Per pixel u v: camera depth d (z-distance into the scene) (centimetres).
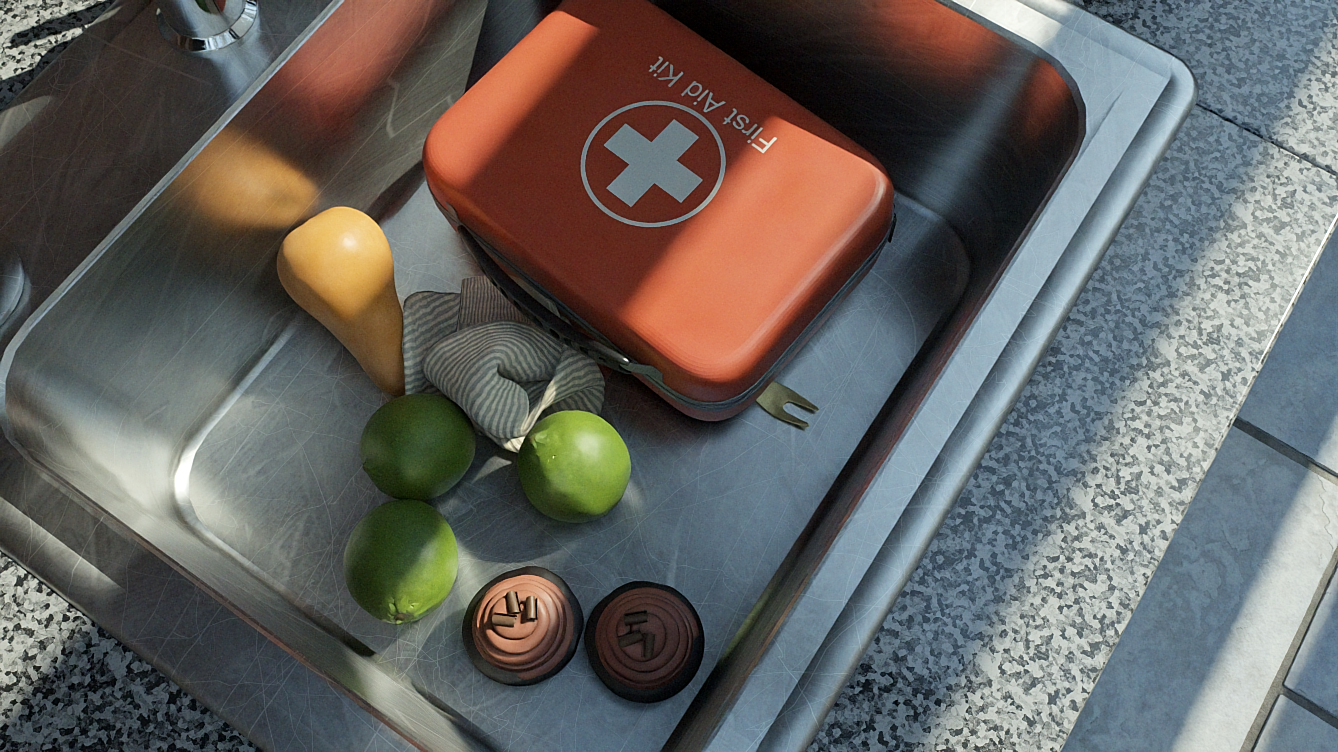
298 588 70.1
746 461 73.2
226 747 50.5
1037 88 65.6
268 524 71.5
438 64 75.7
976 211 76.0
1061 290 58.4
